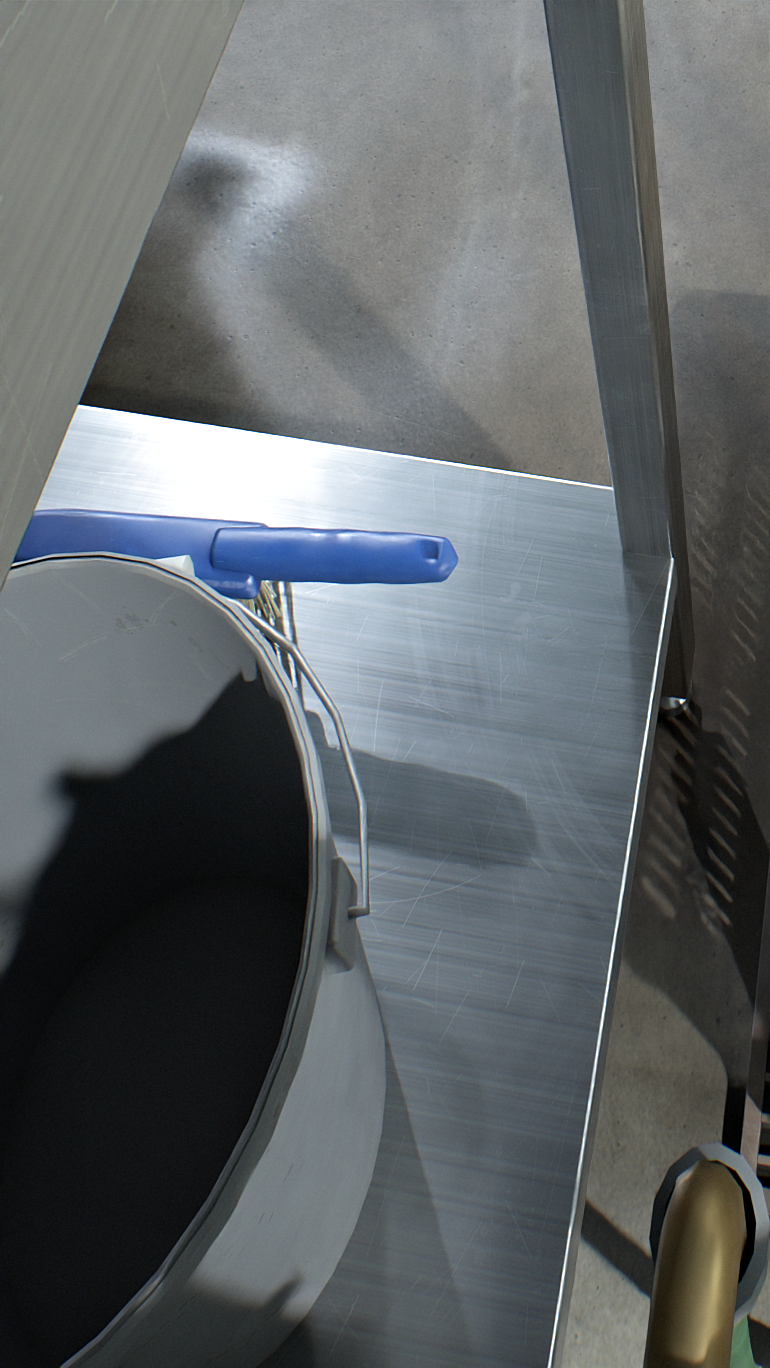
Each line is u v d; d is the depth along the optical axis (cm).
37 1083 69.9
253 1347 60.8
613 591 83.8
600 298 68.4
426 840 76.4
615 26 56.1
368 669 81.3
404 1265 66.4
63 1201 67.3
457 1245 66.8
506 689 80.7
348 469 88.0
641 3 59.3
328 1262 64.6
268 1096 48.2
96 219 17.5
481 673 81.2
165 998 71.9
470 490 87.2
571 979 72.8
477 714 79.9
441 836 76.5
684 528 88.4
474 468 88.0
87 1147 68.4
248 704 61.6
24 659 61.0
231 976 72.4
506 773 78.2
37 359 16.5
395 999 72.3
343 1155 61.2
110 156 17.7
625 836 76.5
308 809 53.3
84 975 72.4
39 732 63.8
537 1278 66.1
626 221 64.2
